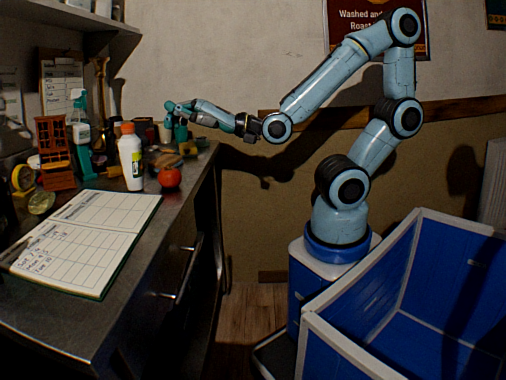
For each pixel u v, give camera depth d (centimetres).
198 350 54.9
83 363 12.7
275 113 58.1
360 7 105.1
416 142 106.0
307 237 60.1
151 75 107.9
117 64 108.2
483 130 105.1
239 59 107.1
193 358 51.5
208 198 98.3
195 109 58.1
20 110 55.7
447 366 35.7
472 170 105.5
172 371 45.6
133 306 23.2
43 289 20.3
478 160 105.4
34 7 48.2
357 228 54.9
